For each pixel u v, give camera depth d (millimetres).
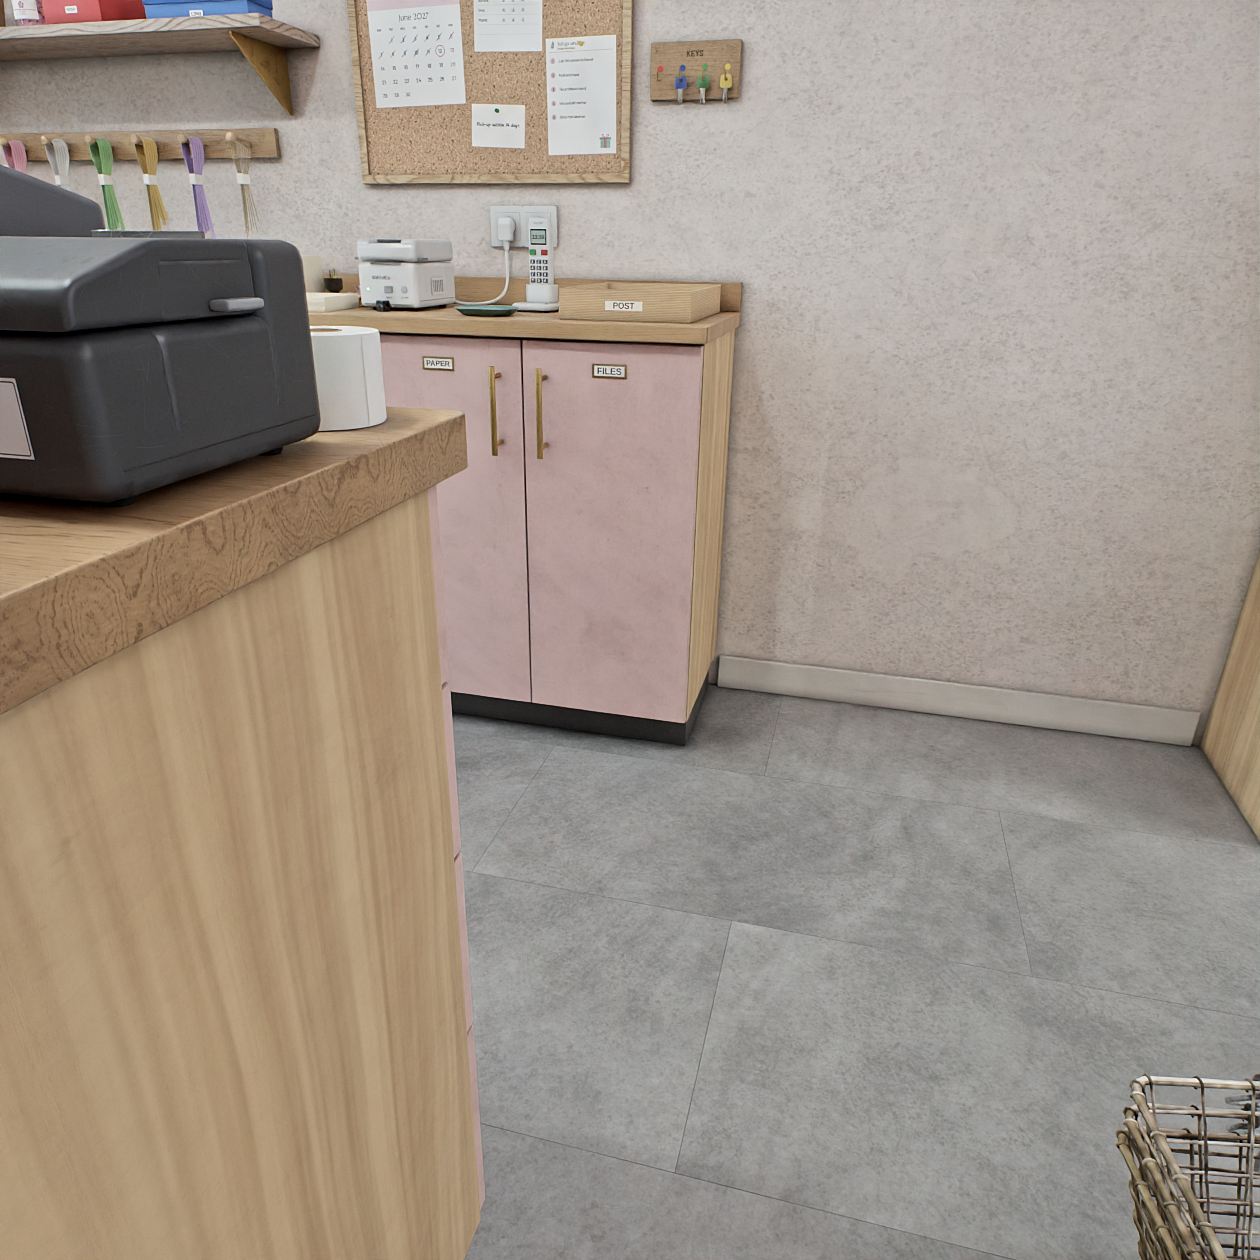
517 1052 1262
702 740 2063
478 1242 1022
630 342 1677
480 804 1817
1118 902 1569
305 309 495
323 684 541
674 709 1928
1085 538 1963
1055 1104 1197
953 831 1754
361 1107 654
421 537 644
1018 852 1695
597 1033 1294
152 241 387
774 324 1959
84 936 383
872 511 2057
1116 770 1967
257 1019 515
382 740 622
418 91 1951
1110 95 1661
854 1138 1148
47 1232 382
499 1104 1186
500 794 1851
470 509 1871
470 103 1934
